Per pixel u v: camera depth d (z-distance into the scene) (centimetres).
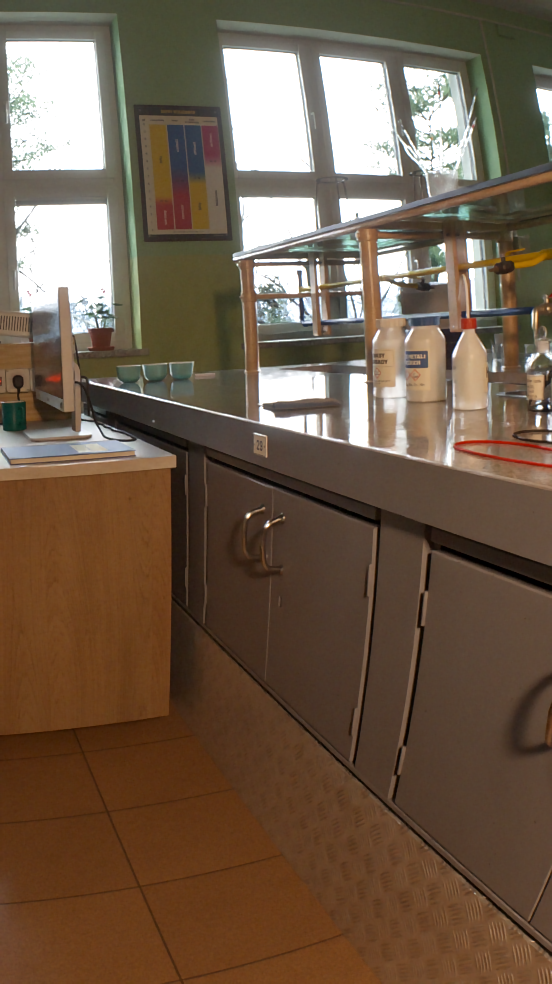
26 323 288.5
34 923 109.0
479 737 71.2
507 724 66.4
